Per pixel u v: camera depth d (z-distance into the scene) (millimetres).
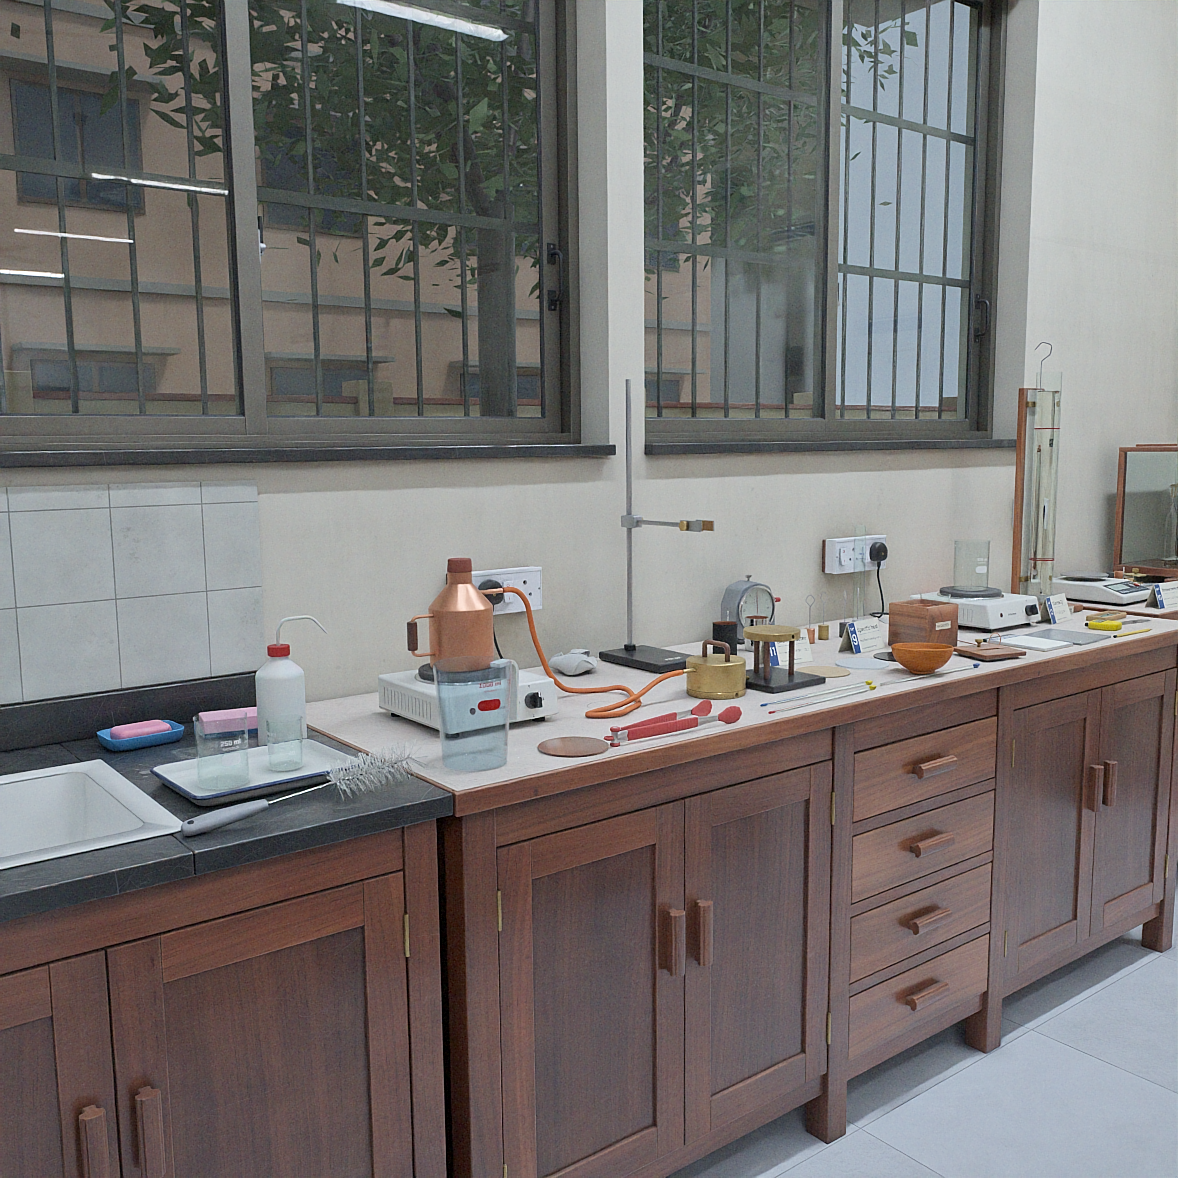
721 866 1922
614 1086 1821
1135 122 3653
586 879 1743
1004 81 3374
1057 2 3328
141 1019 1336
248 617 2008
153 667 1916
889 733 2162
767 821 1982
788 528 2846
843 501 2964
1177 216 3875
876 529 3057
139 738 1774
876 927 2191
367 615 2158
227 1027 1410
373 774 1538
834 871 2092
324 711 2022
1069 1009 2664
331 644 2118
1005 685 2378
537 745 1778
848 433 3101
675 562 2625
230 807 1417
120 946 1314
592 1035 1781
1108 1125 2214
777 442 2757
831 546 2905
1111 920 2769
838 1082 2162
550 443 2500
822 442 2855
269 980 1438
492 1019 1647
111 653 1872
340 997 1503
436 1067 1595
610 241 2421
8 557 1764
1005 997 2725
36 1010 1264
